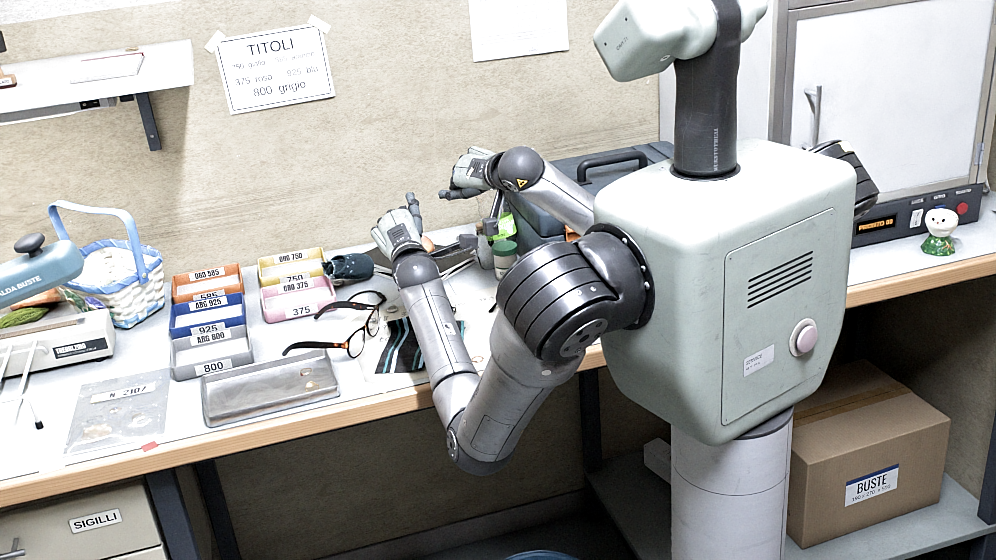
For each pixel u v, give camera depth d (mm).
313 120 1949
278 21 1850
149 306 1825
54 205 1797
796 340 1114
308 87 1917
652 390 1106
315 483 2312
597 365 1608
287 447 2248
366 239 2089
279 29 1855
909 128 1777
